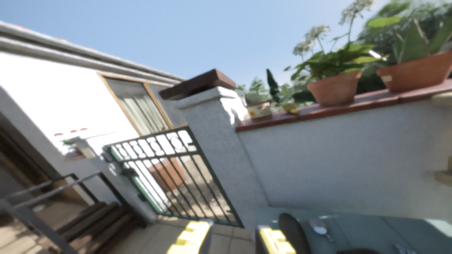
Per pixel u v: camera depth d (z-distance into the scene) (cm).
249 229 58.5
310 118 31.6
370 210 37.9
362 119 29.8
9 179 198.9
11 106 92.1
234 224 68.2
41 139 99.3
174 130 54.3
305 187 41.9
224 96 39.3
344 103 33.2
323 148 35.1
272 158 41.3
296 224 29.6
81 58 121.2
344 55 29.6
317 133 34.0
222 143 43.8
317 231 29.9
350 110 28.4
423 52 24.5
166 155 62.7
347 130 31.7
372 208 37.5
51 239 56.1
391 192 34.1
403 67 28.0
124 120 147.8
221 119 40.2
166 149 188.8
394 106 27.1
